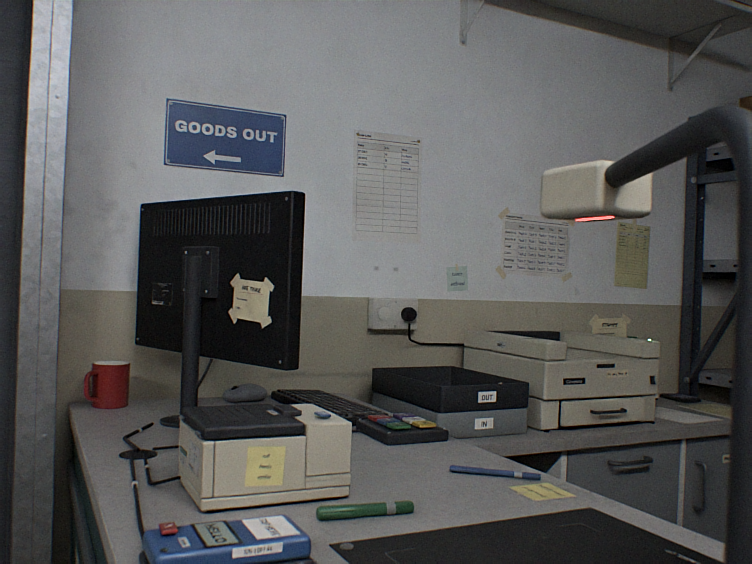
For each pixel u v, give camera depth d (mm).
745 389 373
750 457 370
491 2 2102
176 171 1708
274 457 913
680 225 2461
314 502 944
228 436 887
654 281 2410
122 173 1654
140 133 1670
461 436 1596
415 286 2001
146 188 1678
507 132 2133
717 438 1904
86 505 1223
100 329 1637
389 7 1953
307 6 1848
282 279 1276
